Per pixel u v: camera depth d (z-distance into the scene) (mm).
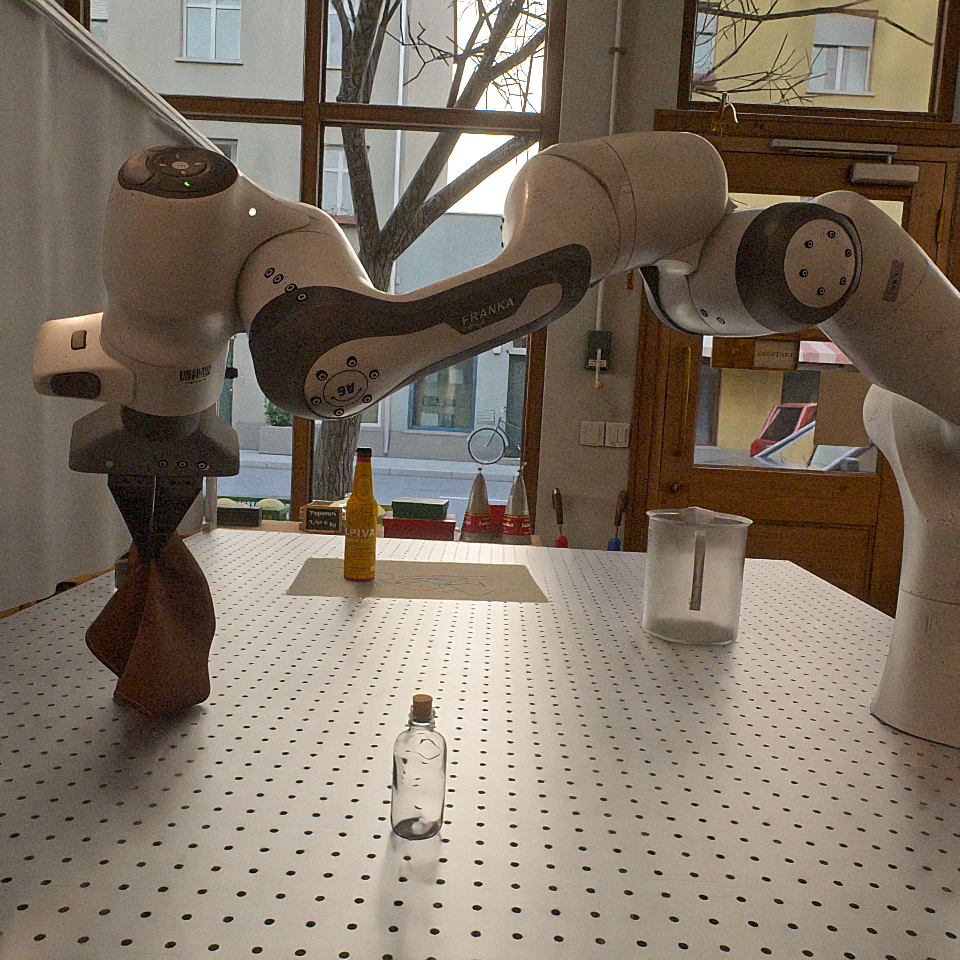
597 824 622
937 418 825
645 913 515
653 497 2970
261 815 608
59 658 923
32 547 1141
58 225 1192
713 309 696
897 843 618
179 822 592
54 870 526
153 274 517
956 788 717
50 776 650
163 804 616
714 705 889
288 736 749
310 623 1115
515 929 493
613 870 561
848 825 641
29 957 447
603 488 2968
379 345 528
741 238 648
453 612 1213
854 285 652
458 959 464
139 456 645
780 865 579
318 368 514
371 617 1162
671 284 738
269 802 628
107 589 1237
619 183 617
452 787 668
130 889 511
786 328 659
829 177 2843
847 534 2980
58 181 1185
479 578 1452
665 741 784
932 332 739
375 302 528
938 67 2886
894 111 2882
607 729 806
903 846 614
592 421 2938
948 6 2845
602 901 525
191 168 512
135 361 562
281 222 555
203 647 831
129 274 520
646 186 626
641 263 672
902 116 2889
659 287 766
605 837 604
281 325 508
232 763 689
